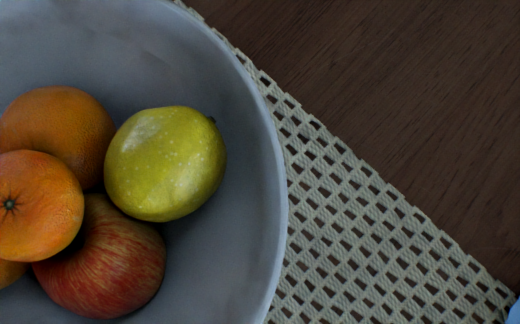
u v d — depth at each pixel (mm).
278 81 435
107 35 385
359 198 418
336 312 405
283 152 425
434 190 418
